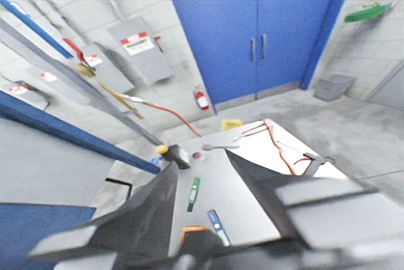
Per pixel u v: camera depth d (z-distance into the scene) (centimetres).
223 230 34.0
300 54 180.9
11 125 25.9
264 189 5.1
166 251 7.2
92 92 41.0
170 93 185.8
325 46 164.8
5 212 21.0
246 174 6.9
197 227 34.7
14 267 19.7
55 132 31.0
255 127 63.7
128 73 154.0
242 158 8.6
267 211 6.8
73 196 30.2
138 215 6.2
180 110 215.9
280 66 191.3
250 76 197.3
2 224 20.3
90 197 33.4
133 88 161.3
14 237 20.8
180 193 47.5
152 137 65.2
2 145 23.7
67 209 28.2
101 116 200.3
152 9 113.1
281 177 5.4
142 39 118.6
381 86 142.1
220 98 223.7
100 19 113.1
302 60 189.0
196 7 125.1
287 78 211.2
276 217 5.6
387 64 131.3
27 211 23.1
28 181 24.8
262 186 5.1
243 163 7.9
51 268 22.8
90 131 223.1
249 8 131.9
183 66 153.6
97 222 5.0
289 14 141.3
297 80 217.8
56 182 28.5
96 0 103.9
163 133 243.8
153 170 59.4
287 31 154.6
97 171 38.1
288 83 220.0
